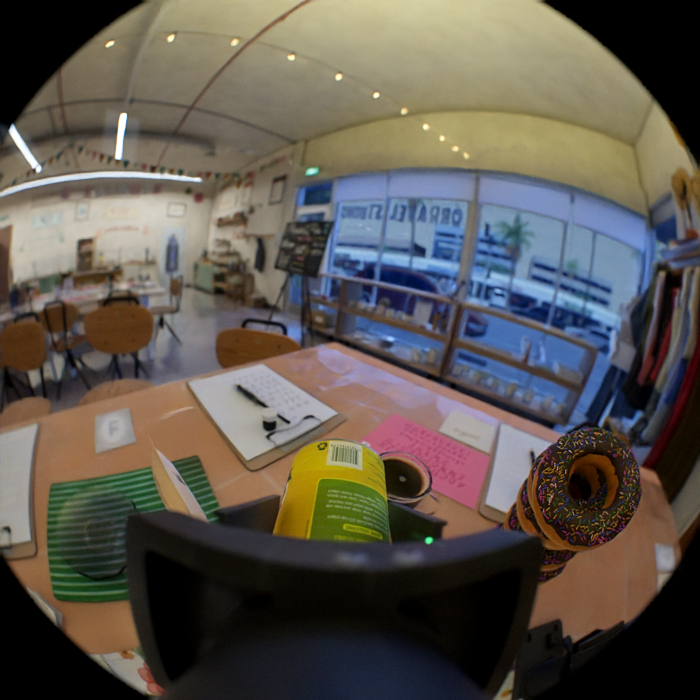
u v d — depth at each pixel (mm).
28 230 1794
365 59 1335
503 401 2066
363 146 2998
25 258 2019
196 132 2838
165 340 2564
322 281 3951
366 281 2872
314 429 452
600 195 1165
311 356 814
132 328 819
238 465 334
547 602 103
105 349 754
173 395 462
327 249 3772
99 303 1186
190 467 298
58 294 1140
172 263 3574
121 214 4319
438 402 624
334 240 3754
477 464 394
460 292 2616
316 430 450
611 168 947
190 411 428
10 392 639
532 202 1796
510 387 2028
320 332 3806
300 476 141
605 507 71
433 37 777
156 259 5820
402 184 2738
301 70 1577
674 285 390
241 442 378
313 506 115
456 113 1985
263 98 2155
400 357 2797
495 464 386
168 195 5269
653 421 471
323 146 3463
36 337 424
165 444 327
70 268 3404
